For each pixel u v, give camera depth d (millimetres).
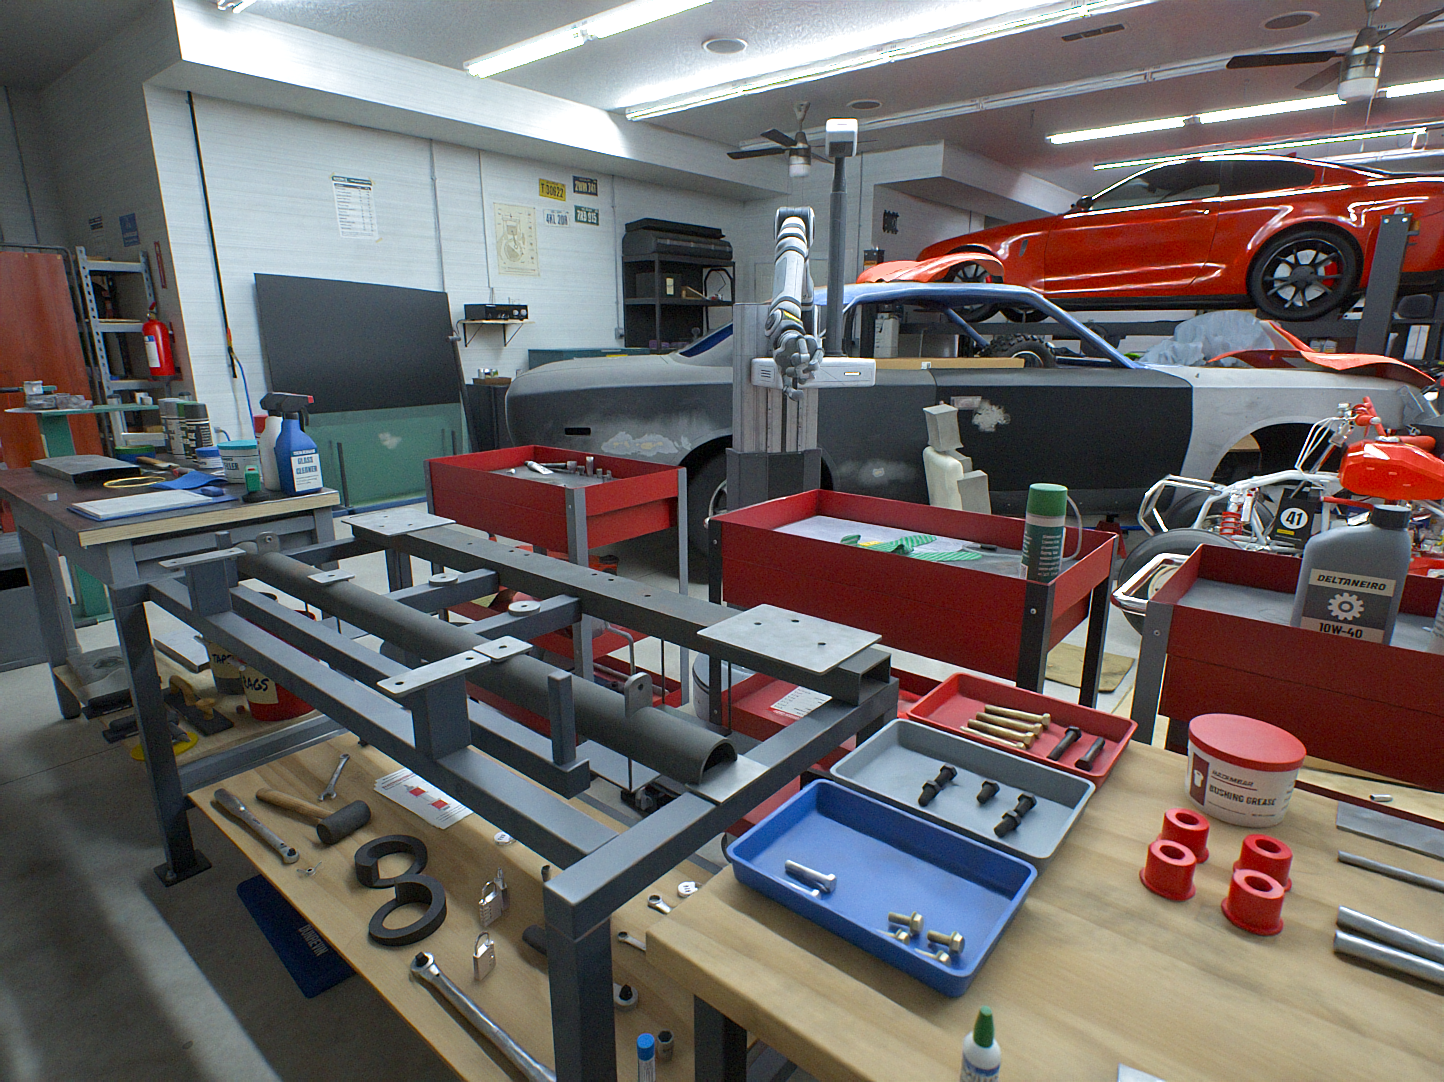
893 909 785
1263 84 5918
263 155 5384
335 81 5014
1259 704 1149
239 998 1587
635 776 1243
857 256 8413
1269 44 5074
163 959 1685
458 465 2584
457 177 6479
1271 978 706
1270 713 1142
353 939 1457
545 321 7379
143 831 2113
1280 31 4865
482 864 1661
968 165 8112
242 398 5534
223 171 5222
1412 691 1032
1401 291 6283
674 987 1352
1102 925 769
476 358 6890
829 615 1577
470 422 3966
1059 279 7295
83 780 2350
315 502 2167
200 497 2054
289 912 1768
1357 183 5868
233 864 1983
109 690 2406
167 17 4407
